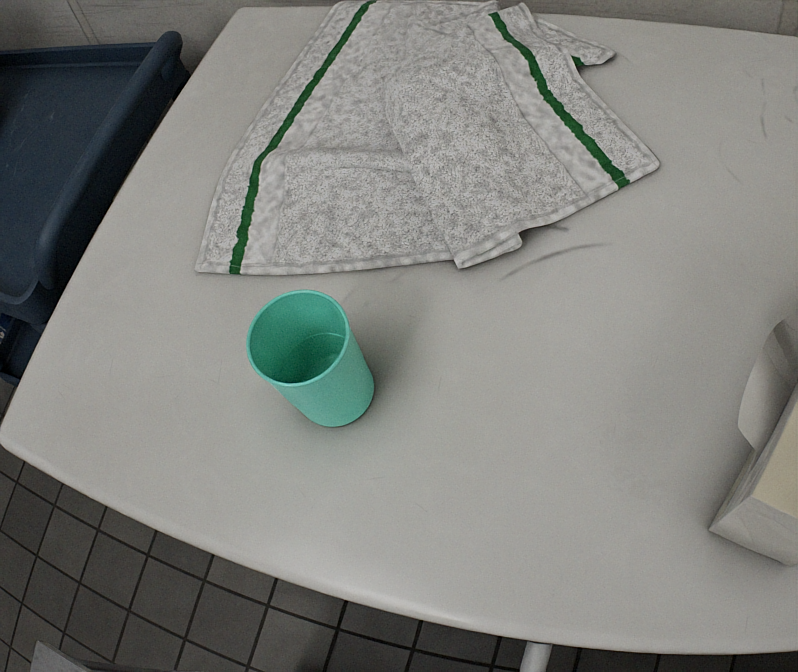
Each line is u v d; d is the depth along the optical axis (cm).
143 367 55.4
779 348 41.4
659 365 49.3
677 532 40.4
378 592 40.8
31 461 50.0
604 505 42.9
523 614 38.4
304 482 47.1
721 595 36.4
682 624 35.6
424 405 50.3
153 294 60.7
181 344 56.7
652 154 62.4
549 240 58.7
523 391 49.9
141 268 63.0
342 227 62.3
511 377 50.8
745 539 37.0
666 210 58.7
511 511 43.7
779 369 40.5
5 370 138.8
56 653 42.6
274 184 66.6
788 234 54.8
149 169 72.1
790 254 53.4
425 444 48.2
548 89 69.9
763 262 53.5
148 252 64.2
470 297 56.1
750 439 38.7
